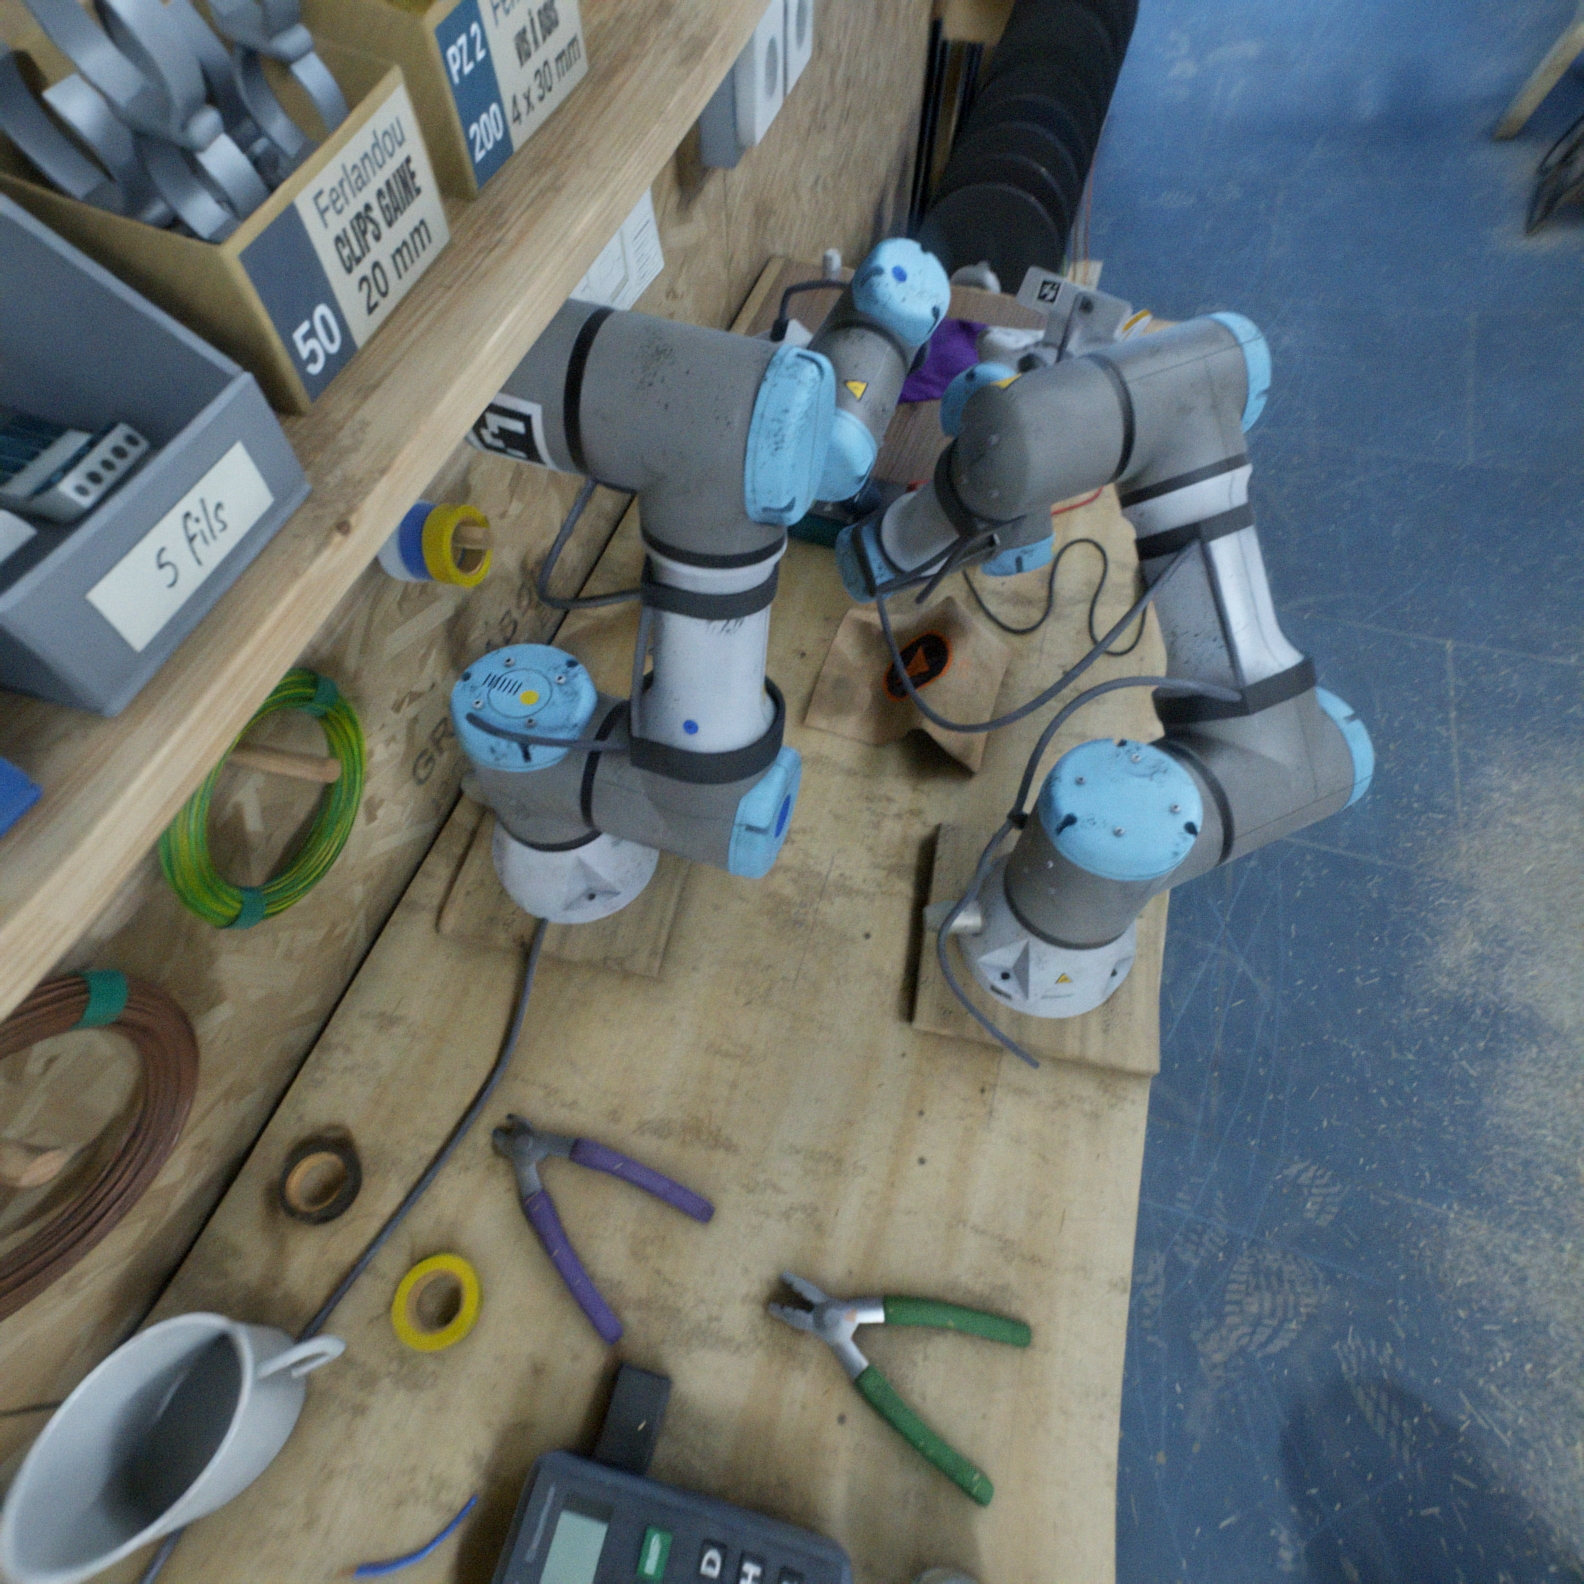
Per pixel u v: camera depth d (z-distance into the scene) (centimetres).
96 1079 52.4
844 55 137.7
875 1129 66.6
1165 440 54.8
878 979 72.4
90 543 23.6
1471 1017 160.6
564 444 43.0
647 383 40.5
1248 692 56.0
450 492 69.6
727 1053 69.3
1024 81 143.7
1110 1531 55.5
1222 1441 129.8
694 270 103.5
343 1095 67.7
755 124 89.8
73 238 29.2
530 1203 62.6
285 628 28.1
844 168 152.8
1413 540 219.9
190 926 55.7
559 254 37.7
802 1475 56.4
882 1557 54.6
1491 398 245.0
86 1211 48.8
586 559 95.3
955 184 134.0
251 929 60.9
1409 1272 140.7
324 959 69.6
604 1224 63.3
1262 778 57.2
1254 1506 126.9
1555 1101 154.0
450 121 37.2
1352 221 287.5
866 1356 59.5
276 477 28.5
